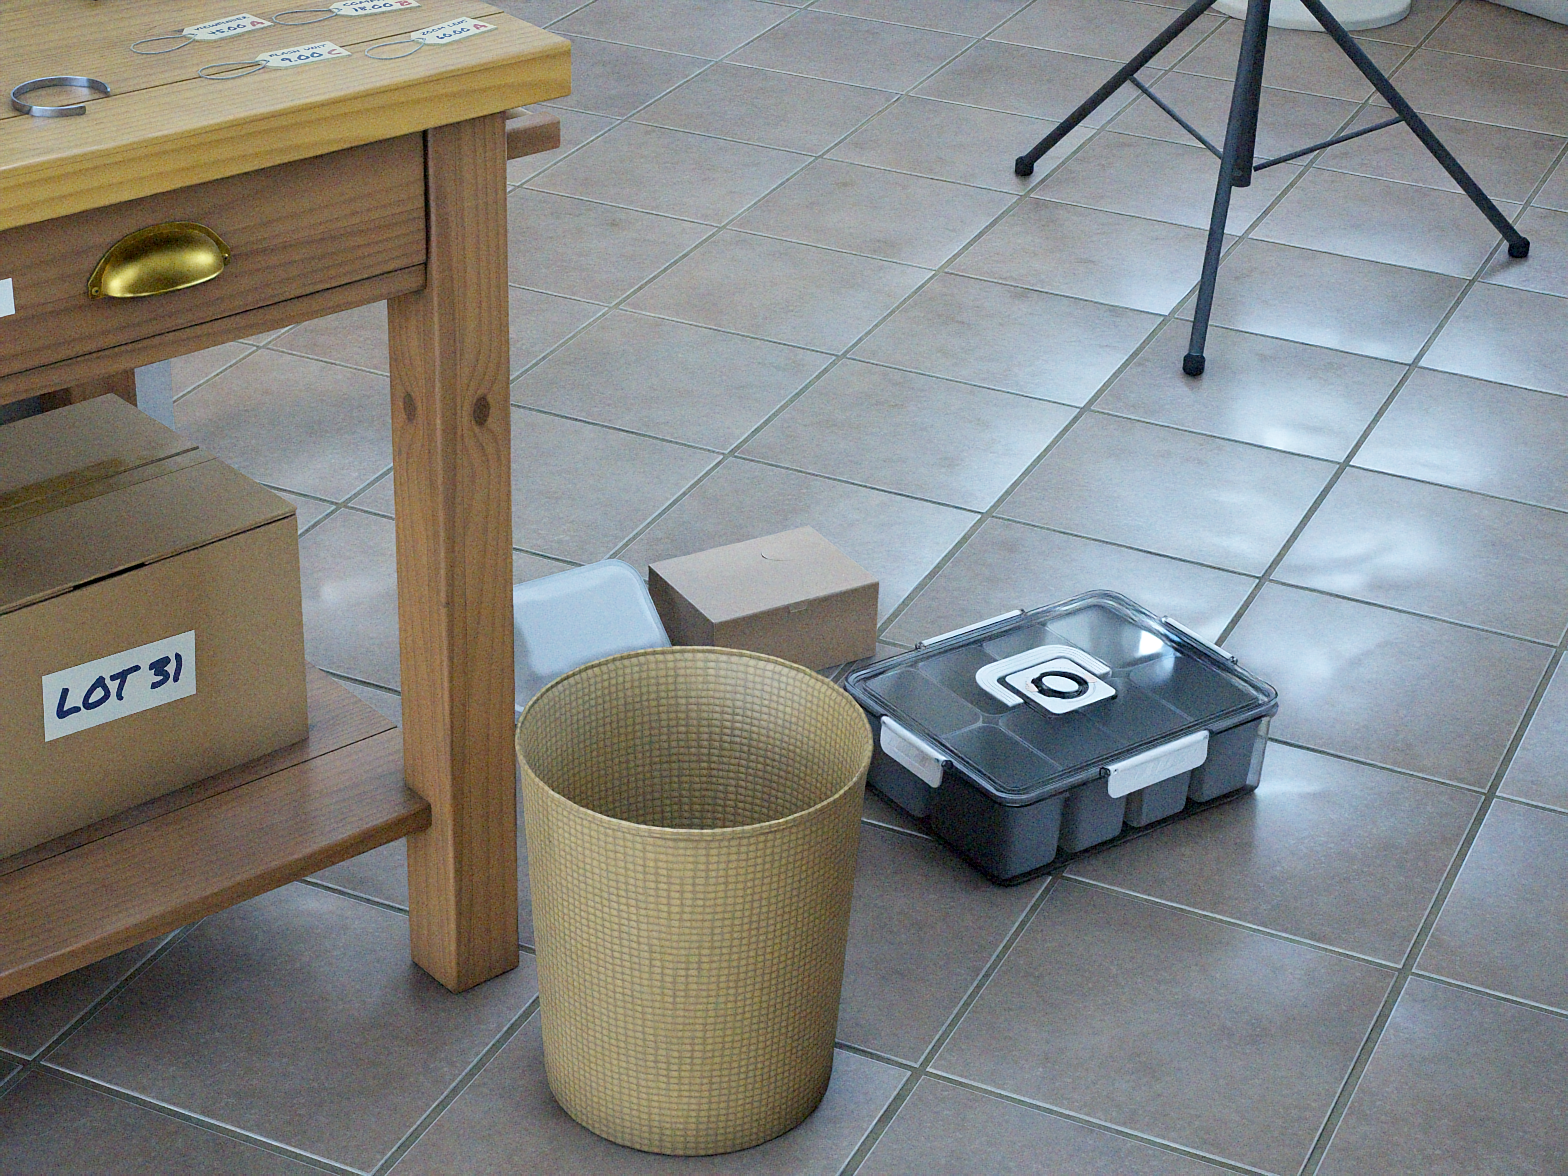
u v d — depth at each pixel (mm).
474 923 2332
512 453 3228
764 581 2809
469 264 2074
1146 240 3843
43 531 2220
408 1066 2270
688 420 3316
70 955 2108
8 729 2160
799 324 3566
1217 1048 2319
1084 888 2512
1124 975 2402
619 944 2091
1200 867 2545
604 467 3204
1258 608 2963
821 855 2089
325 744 2358
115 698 2217
